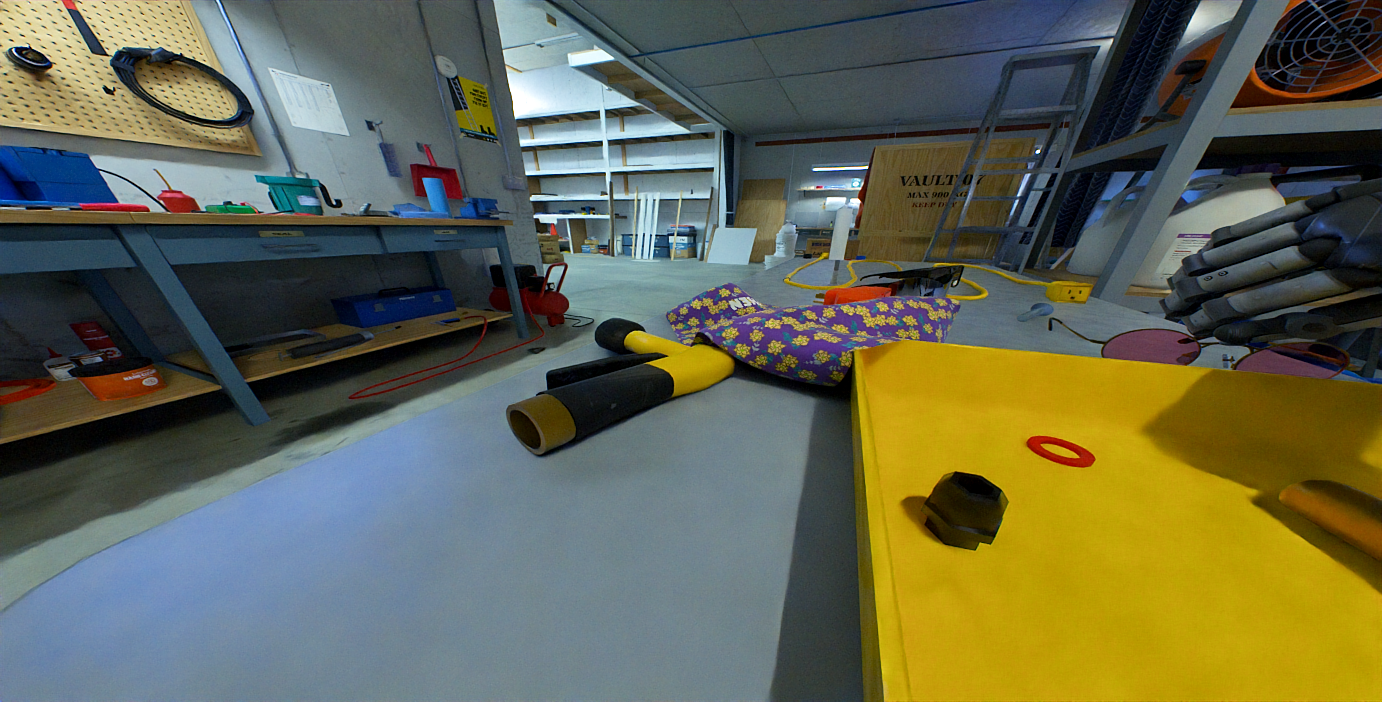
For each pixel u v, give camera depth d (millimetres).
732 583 119
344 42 1807
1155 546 132
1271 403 187
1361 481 168
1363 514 126
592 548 131
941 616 107
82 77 1230
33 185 945
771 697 91
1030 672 94
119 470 1051
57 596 112
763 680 94
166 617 107
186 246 1095
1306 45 621
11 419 999
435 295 2147
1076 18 2946
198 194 1502
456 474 169
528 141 7929
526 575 121
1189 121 602
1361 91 676
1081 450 184
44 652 98
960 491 124
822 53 3597
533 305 2460
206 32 1446
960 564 124
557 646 101
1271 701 89
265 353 1516
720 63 3850
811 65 3868
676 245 7881
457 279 2545
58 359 1220
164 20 1360
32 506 917
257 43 1565
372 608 110
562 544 133
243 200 1612
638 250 7703
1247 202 653
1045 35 3191
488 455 183
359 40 1855
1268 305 201
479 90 2436
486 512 147
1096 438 200
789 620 108
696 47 3440
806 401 244
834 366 222
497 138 2611
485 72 2450
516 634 104
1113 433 205
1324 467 177
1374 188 184
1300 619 107
